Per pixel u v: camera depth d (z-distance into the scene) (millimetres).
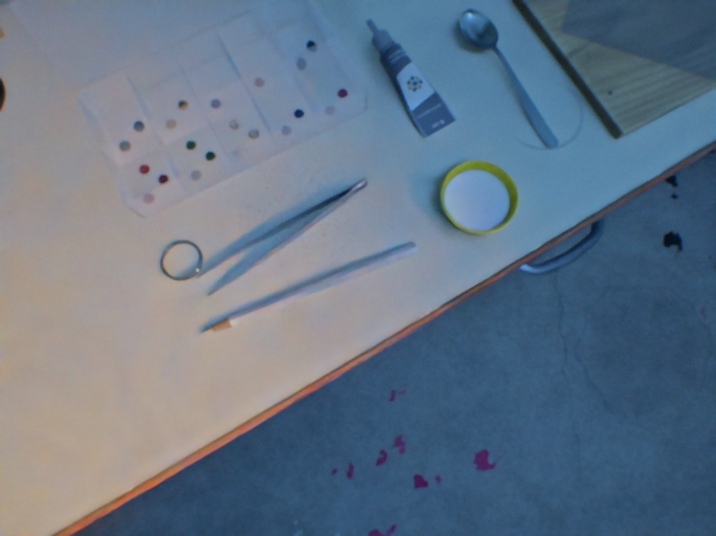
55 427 304
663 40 361
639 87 351
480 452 1019
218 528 983
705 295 1103
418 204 341
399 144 352
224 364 314
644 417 1038
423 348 1072
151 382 311
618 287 1106
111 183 344
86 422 305
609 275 1113
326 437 1026
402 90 351
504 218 328
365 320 322
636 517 990
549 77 366
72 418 306
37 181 344
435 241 335
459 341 1076
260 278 328
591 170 348
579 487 1004
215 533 980
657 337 1079
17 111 358
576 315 1091
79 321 321
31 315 321
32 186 343
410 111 352
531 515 991
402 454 1019
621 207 1153
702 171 1177
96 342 317
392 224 338
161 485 1002
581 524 987
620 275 1113
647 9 367
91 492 295
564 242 1132
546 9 367
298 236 333
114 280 327
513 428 1032
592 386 1053
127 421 305
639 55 357
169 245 329
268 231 326
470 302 1097
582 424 1034
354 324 321
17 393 309
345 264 331
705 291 1105
